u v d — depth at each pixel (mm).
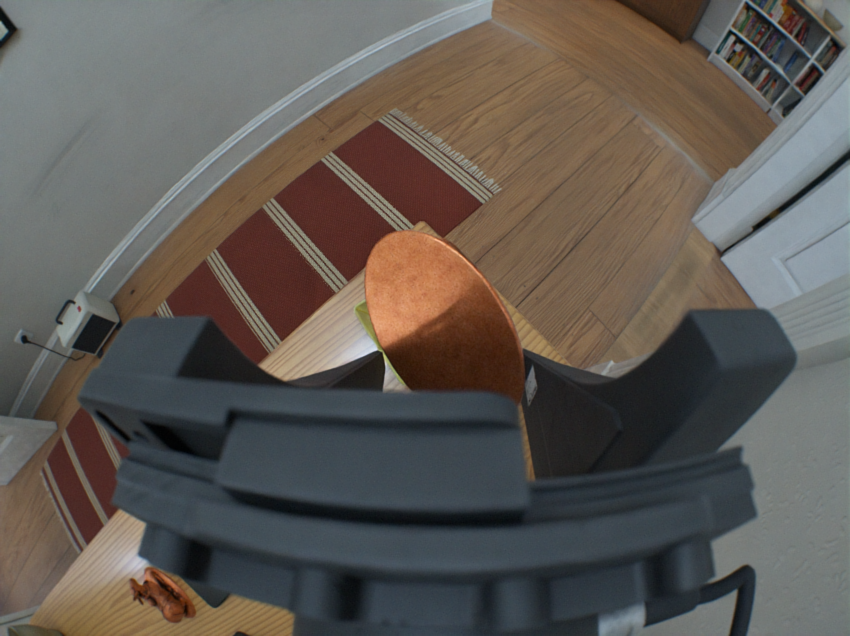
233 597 277
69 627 227
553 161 1394
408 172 1385
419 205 1344
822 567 86
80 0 403
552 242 1297
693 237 1293
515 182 1368
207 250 1339
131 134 911
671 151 1417
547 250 1289
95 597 256
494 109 1477
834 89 391
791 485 174
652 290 1237
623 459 59
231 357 51
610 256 1277
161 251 1352
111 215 1065
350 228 1328
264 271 1296
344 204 1357
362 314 339
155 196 1195
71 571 264
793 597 92
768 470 217
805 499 148
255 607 274
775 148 738
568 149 1411
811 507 136
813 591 79
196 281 1299
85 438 1129
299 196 1376
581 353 1188
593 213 1326
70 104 629
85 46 534
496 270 1274
